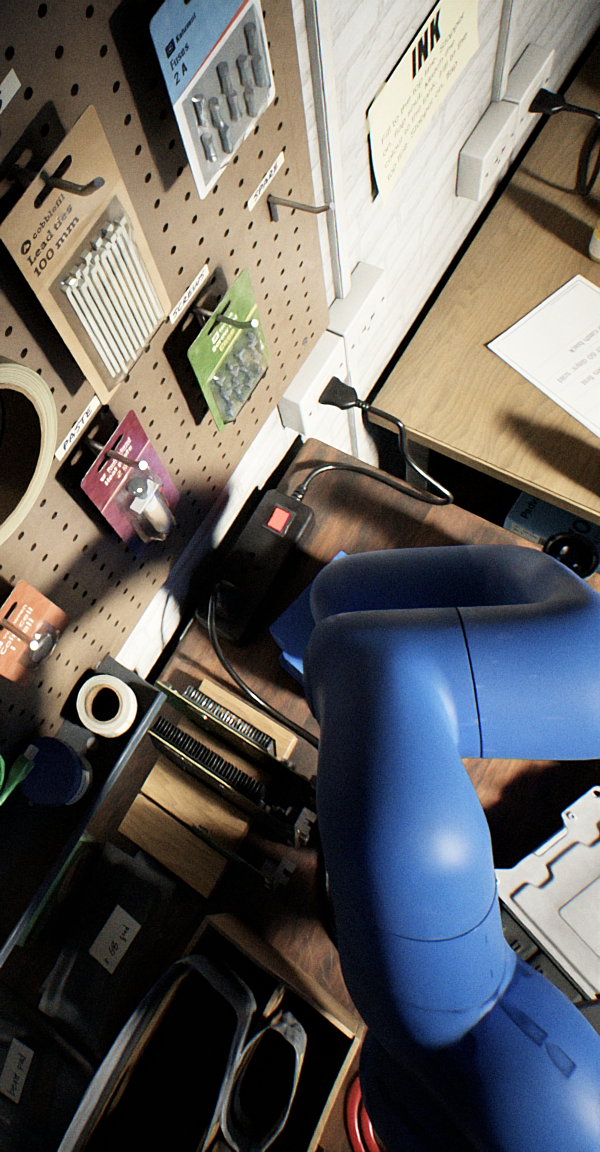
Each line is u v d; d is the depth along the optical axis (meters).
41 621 0.626
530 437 1.161
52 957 0.933
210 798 0.923
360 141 0.845
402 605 0.700
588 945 0.777
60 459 0.608
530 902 0.796
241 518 1.056
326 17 0.663
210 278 0.669
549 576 0.604
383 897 0.459
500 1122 0.473
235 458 0.880
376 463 1.496
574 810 0.816
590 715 0.488
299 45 0.672
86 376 0.535
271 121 0.637
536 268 1.250
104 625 0.798
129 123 0.505
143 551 0.741
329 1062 0.827
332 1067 0.825
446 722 0.500
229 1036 0.856
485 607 0.539
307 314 0.864
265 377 0.849
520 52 1.125
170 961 0.898
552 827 0.845
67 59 0.442
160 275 0.608
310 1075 0.828
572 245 1.247
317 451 1.059
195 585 1.029
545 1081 0.468
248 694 0.956
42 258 0.451
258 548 1.002
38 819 0.791
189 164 0.522
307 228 0.772
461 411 1.203
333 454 1.052
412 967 0.475
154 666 1.037
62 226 0.453
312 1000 0.760
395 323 1.216
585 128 1.312
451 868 0.445
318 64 0.692
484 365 1.218
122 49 0.472
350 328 0.960
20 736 0.756
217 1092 0.843
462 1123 0.490
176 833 0.920
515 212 1.293
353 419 1.226
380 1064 0.570
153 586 0.853
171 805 0.933
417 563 0.712
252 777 0.867
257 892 0.898
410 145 0.936
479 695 0.503
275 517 1.006
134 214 0.500
